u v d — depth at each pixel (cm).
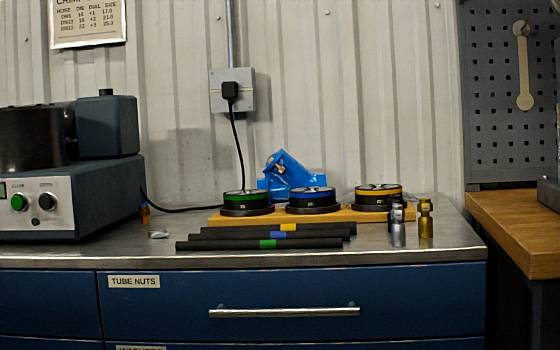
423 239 104.7
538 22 147.9
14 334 108.9
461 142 157.1
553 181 124.9
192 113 166.7
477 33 150.1
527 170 151.7
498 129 151.6
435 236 106.3
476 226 155.4
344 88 159.4
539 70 149.0
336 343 100.8
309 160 164.0
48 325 106.7
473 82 151.3
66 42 166.5
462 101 153.0
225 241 105.3
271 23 161.4
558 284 93.2
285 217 124.0
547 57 148.5
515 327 161.7
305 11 160.1
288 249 103.6
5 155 116.6
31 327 107.2
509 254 104.6
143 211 134.8
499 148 152.0
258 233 109.0
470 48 150.6
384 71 159.1
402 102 160.0
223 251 104.6
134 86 165.8
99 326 105.5
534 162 151.3
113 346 105.5
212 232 113.9
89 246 113.2
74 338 107.0
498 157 152.3
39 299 106.4
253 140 165.2
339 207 127.2
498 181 152.8
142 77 166.5
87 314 105.5
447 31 156.8
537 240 97.4
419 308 98.6
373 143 161.8
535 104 149.9
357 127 159.9
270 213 128.2
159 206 159.3
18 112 116.6
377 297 99.3
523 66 149.4
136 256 103.7
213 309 99.0
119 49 167.4
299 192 125.3
